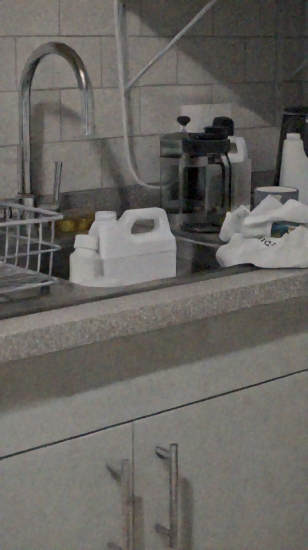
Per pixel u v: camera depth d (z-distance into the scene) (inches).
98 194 85.38
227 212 74.97
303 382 71.09
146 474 63.04
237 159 86.36
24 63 79.08
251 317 66.66
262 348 67.83
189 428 64.75
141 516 63.37
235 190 86.54
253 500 69.83
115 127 85.69
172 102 89.16
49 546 59.09
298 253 67.72
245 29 93.20
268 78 96.09
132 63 85.70
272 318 67.96
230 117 93.35
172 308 59.95
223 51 91.94
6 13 77.32
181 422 64.21
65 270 78.18
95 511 60.90
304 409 71.65
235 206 86.84
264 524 71.01
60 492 58.96
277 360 68.98
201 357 64.38
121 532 60.66
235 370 66.54
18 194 76.97
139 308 58.35
